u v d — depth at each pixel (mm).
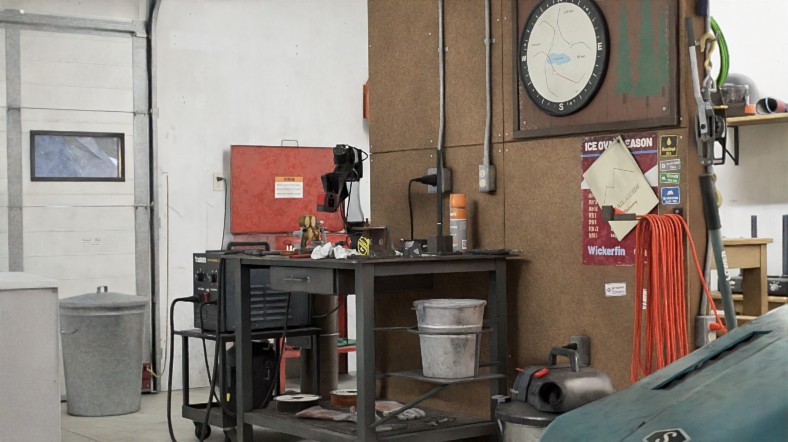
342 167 4901
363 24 8110
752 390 1579
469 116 5108
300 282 4811
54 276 6810
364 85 8105
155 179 7126
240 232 7518
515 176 4887
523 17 4824
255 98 7626
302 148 7762
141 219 7113
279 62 7729
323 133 7921
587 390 3564
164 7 7265
